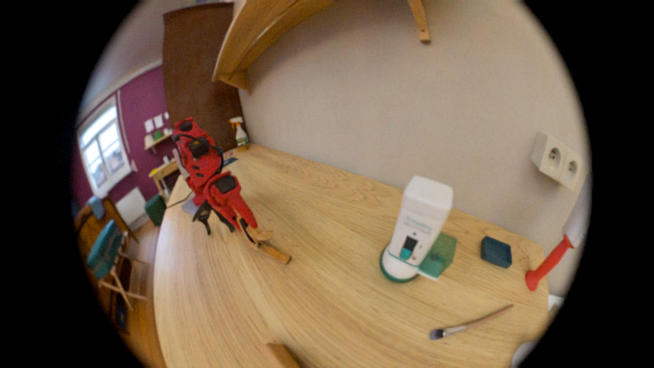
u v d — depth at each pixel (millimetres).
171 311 82
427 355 62
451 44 132
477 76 131
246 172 540
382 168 385
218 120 858
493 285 94
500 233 160
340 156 477
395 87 262
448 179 265
